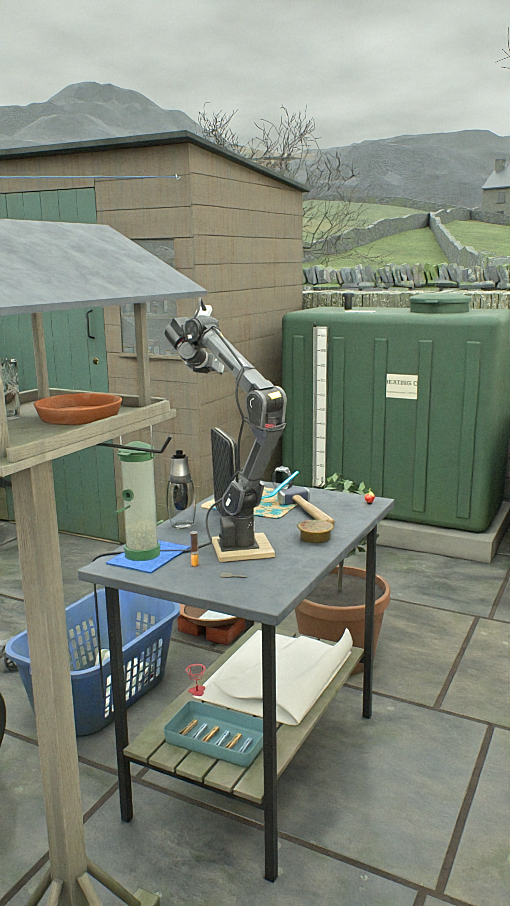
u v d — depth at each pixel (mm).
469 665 2751
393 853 1894
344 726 2403
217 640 2932
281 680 2231
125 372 3688
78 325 3754
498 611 3164
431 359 3595
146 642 2509
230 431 3853
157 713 2487
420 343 3597
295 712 2026
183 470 2018
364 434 3860
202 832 1971
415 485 3784
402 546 3847
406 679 2664
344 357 3806
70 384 3874
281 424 1753
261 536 1955
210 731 1986
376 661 2785
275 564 1812
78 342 3781
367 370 3768
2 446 1006
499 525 3835
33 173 3655
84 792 2126
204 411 3593
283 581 1715
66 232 1208
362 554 3789
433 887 1793
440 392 3621
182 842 1939
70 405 1323
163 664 2656
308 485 4088
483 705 2507
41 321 1377
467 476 3647
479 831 1963
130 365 3663
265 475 4296
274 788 1749
